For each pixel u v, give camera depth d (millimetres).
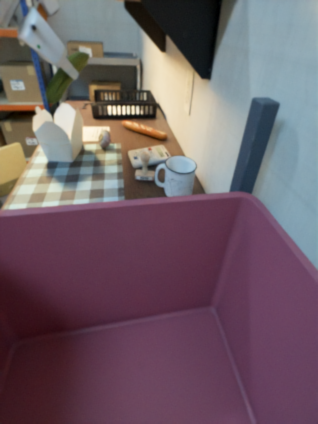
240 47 422
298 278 236
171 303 415
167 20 486
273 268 274
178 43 513
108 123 1011
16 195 575
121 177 666
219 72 513
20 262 301
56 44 400
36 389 334
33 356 366
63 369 355
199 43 521
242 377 350
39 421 308
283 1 310
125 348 382
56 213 274
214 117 554
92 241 307
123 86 2326
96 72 2212
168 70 1004
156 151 772
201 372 361
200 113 646
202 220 326
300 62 288
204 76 562
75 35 2025
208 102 585
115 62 1777
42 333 386
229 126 481
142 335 399
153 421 314
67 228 288
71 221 284
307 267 226
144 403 328
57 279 329
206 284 407
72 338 390
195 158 711
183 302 421
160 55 1159
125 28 2067
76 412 317
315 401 219
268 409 290
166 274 371
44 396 328
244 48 409
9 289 321
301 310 233
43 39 388
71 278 334
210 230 340
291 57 302
